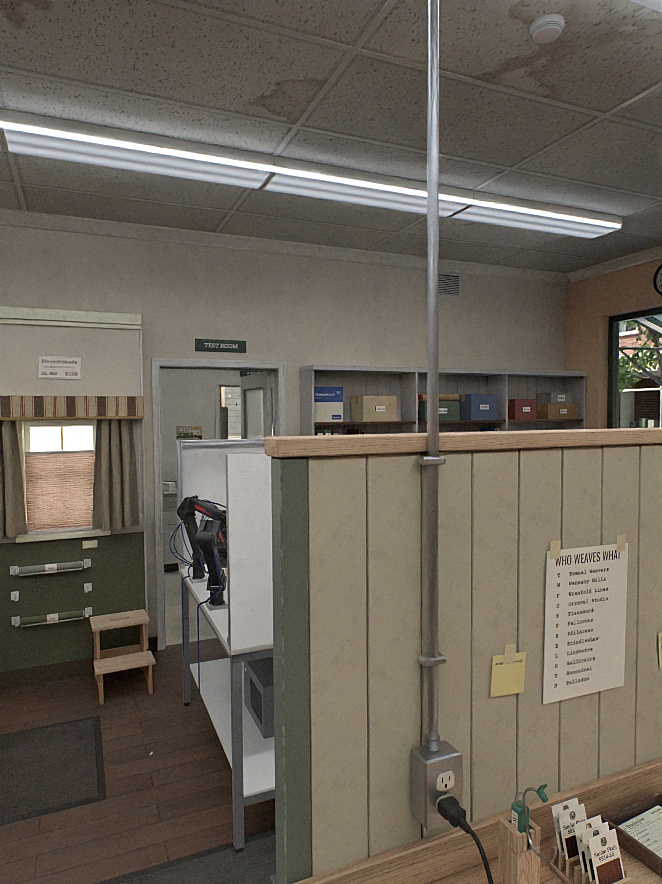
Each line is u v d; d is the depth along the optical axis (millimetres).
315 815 931
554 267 5321
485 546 1044
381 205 3471
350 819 957
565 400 5379
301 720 911
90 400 3622
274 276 4488
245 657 2251
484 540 1042
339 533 929
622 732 1199
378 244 4541
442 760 958
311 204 3671
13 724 3237
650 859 1021
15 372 3631
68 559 3791
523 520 1076
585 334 5434
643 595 1208
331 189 3217
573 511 1123
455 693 1030
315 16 1933
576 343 5535
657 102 2489
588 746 1163
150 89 2360
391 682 978
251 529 2213
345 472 929
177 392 6919
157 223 4013
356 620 947
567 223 3829
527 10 1912
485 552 1044
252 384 5059
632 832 1098
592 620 1146
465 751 1043
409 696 993
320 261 4632
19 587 3685
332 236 4338
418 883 985
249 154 2923
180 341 4229
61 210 3744
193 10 1896
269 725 2665
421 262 4953
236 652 2226
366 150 2922
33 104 2467
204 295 4284
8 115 2505
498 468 1048
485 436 1020
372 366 4518
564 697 1125
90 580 3848
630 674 1202
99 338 3814
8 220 3753
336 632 934
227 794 2627
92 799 2594
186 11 1905
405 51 2124
